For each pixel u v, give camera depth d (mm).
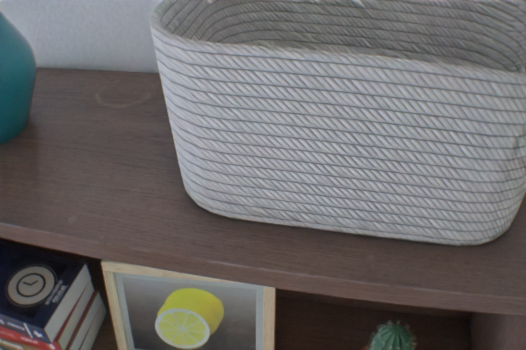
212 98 398
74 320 785
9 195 515
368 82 360
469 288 410
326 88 371
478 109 353
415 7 543
